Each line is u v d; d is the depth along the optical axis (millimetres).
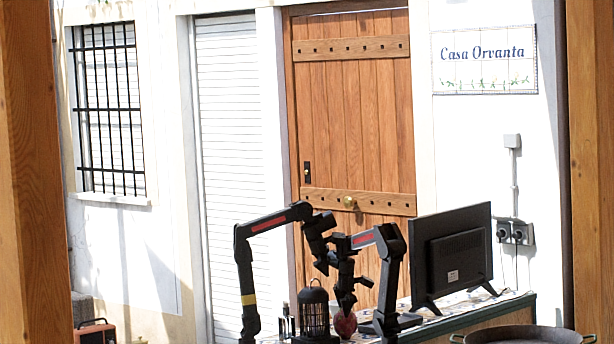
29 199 2786
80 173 7740
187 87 6837
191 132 6872
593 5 4529
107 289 7589
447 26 5336
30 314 2800
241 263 3948
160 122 6975
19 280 2787
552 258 5064
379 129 5811
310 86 6131
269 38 6208
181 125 6825
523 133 5100
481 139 5269
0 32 2721
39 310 2817
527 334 4169
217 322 6960
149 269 7227
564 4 4682
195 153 6896
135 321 7394
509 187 5153
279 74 6214
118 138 7485
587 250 4674
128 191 7466
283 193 6270
